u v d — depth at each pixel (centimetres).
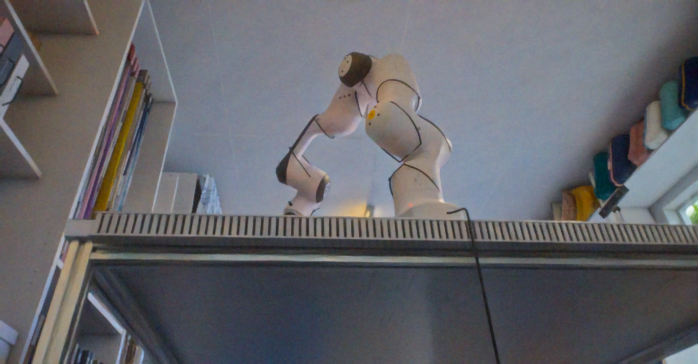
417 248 84.6
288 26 227.1
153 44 217.9
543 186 349.6
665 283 105.5
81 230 78.2
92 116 157.8
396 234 81.4
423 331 125.7
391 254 84.2
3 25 130.3
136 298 99.4
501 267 86.9
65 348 69.6
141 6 192.8
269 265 82.0
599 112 286.4
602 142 310.2
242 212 360.6
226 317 110.8
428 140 114.8
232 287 97.0
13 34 134.9
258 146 298.4
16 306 121.1
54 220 135.4
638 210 316.9
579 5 224.6
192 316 109.3
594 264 87.0
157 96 244.3
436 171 108.9
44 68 152.8
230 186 332.3
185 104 266.0
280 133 289.3
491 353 146.1
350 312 111.7
